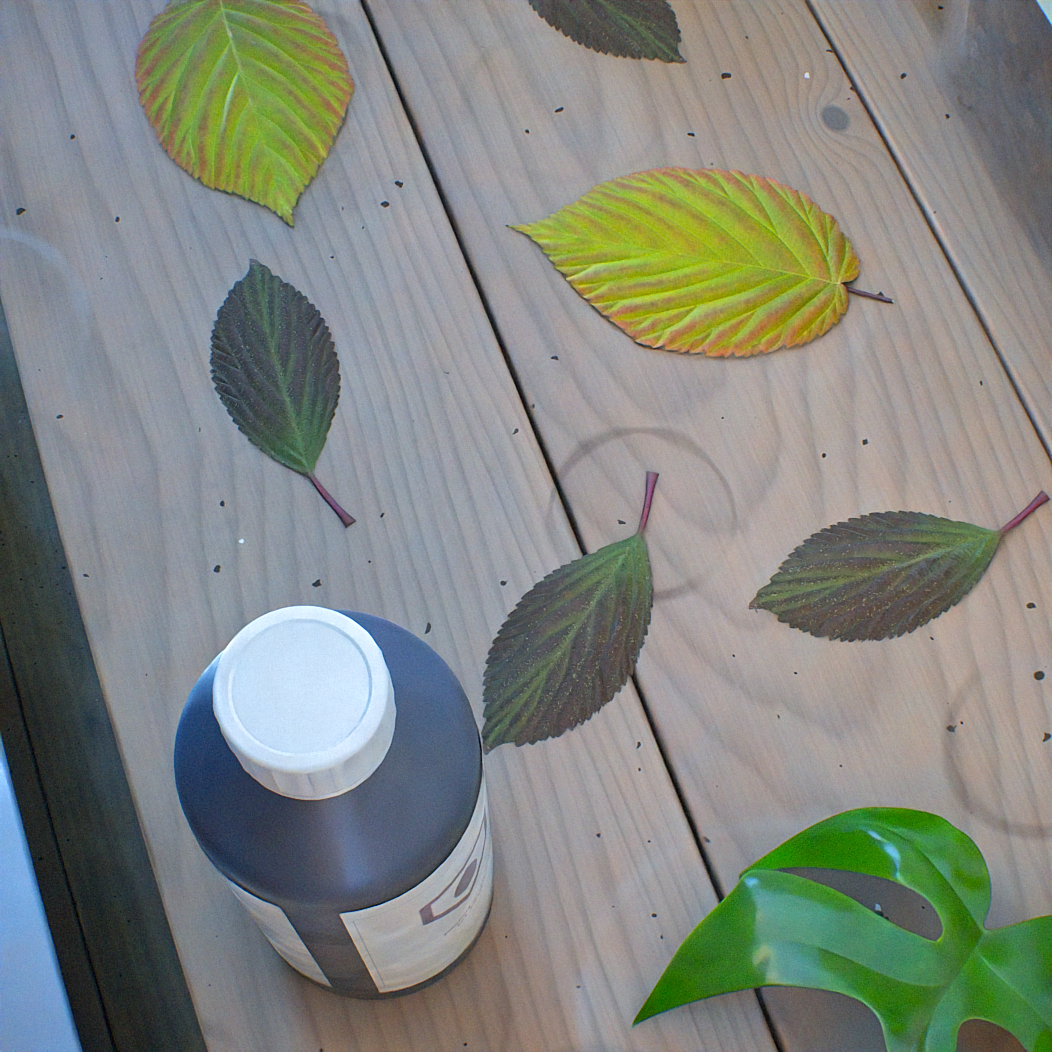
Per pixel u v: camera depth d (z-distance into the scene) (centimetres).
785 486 56.0
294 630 35.6
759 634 54.1
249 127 61.3
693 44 62.9
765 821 51.8
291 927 40.7
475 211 60.1
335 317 58.5
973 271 59.1
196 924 50.7
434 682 38.8
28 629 140.0
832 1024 49.4
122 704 53.4
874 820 49.6
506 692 53.2
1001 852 51.3
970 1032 49.2
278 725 34.8
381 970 45.1
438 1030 49.5
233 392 57.3
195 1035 127.3
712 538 55.3
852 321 58.3
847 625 54.0
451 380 57.6
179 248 59.7
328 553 55.2
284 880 37.4
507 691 53.2
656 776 52.3
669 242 59.3
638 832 51.7
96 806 134.3
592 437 56.7
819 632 54.0
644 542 55.1
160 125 61.6
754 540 55.3
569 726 52.9
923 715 53.0
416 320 58.5
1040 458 56.3
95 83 62.6
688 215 59.4
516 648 53.8
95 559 55.2
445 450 56.6
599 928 50.6
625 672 53.5
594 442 56.6
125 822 133.7
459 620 54.3
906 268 59.1
